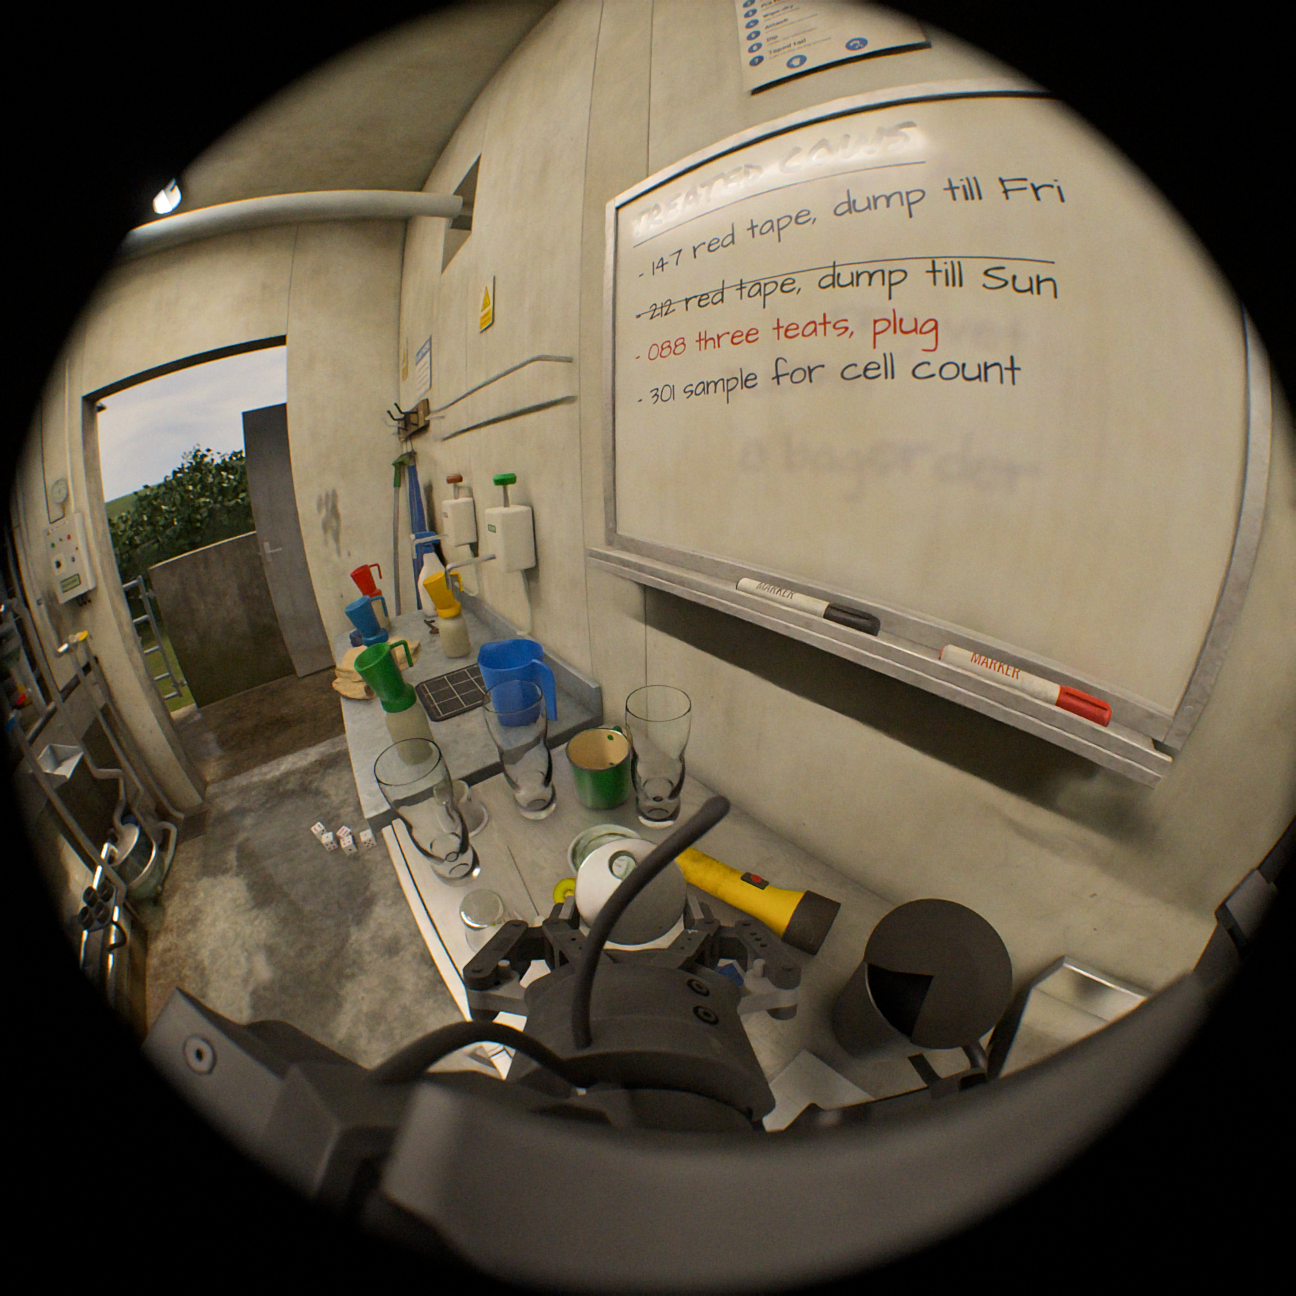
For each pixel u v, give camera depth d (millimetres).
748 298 304
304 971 763
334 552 1563
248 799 1356
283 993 658
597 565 509
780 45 121
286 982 697
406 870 420
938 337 209
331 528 1518
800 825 473
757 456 362
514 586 918
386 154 614
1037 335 156
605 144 332
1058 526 194
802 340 287
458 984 301
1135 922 161
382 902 1104
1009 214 122
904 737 344
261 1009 567
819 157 188
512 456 761
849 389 276
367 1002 754
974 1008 173
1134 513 147
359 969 847
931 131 115
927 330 213
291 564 2190
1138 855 170
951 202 146
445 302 877
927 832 341
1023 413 187
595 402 529
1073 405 158
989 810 287
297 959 790
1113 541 165
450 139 653
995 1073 171
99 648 720
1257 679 85
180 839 980
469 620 1150
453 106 490
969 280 172
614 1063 63
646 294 383
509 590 949
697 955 146
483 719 725
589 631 718
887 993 284
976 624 259
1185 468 108
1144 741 156
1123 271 84
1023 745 256
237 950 705
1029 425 187
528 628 921
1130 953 157
